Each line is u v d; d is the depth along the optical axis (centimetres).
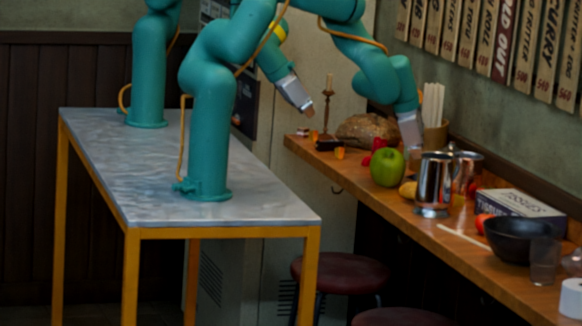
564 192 334.1
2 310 518.0
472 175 358.2
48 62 506.2
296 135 414.2
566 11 334.2
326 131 414.1
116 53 513.8
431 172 339.1
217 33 334.9
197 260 443.9
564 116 335.7
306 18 427.2
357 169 382.3
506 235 303.3
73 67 509.7
